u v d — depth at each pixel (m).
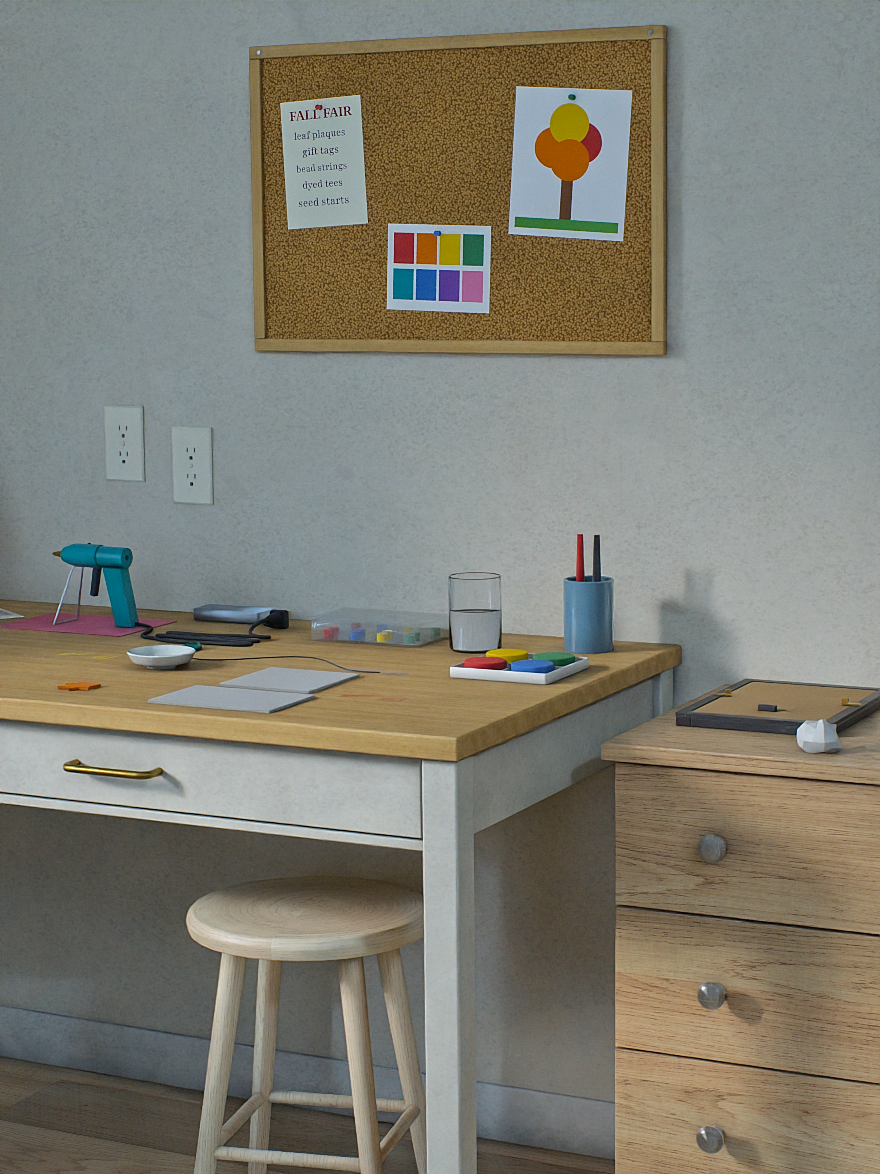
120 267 3.668
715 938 2.909
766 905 2.874
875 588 3.205
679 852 2.916
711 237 3.246
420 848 2.790
